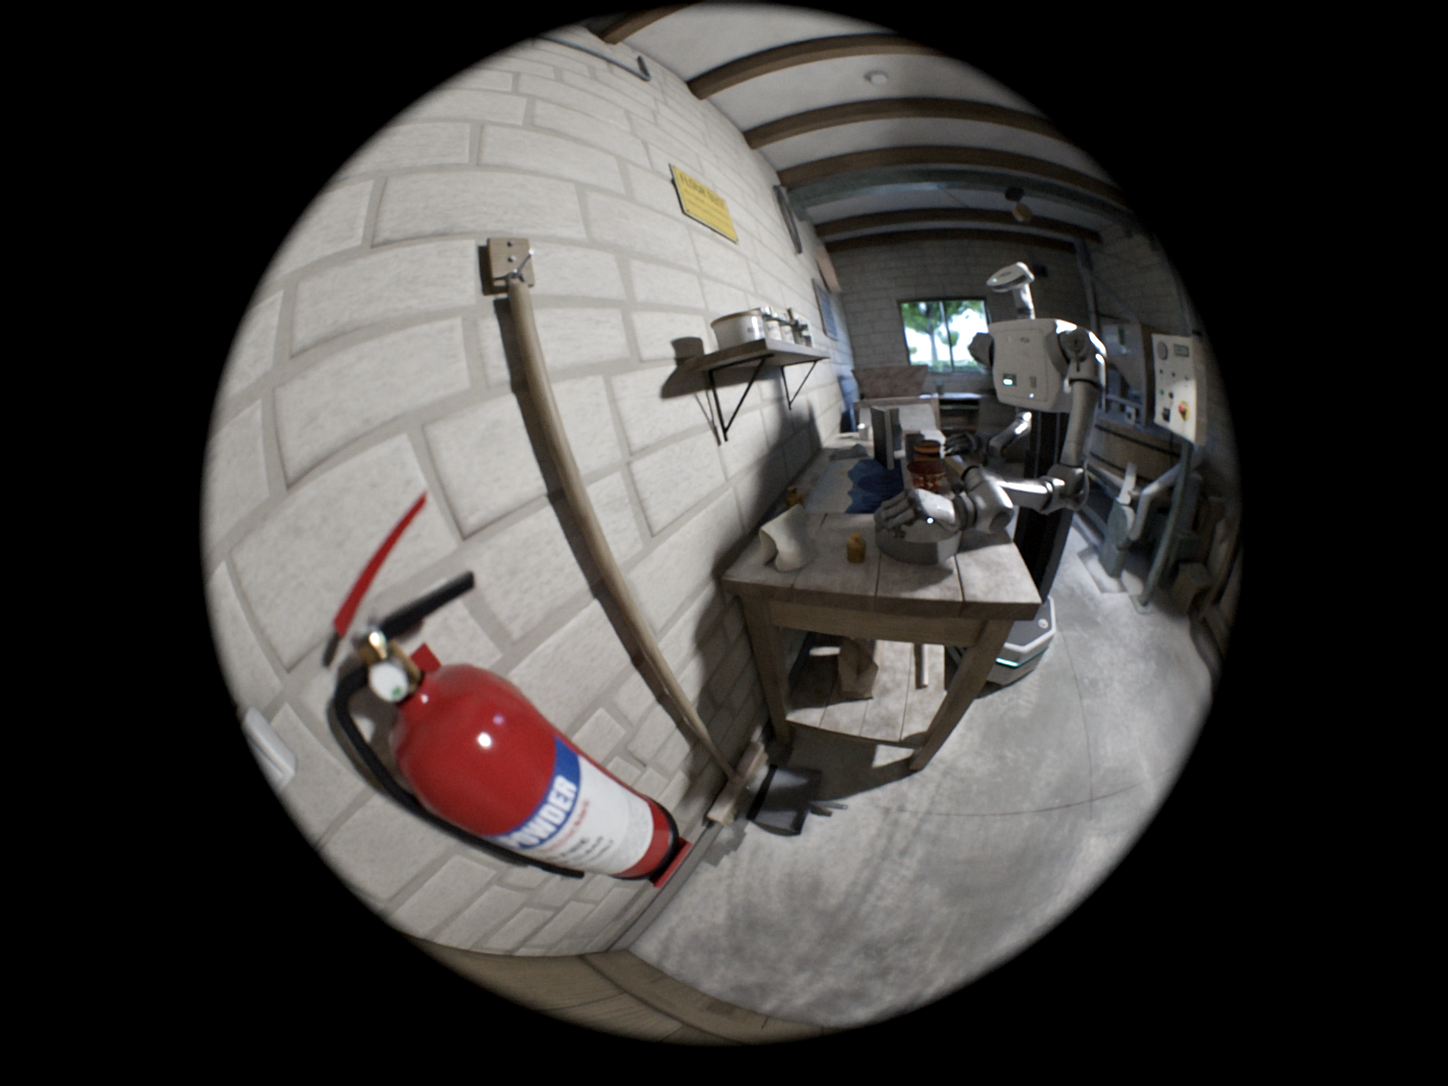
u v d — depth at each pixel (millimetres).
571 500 328
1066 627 816
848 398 2427
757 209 845
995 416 2579
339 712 56
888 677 887
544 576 322
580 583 367
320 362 70
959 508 424
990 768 549
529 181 182
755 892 453
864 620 554
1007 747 575
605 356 378
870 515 727
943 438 1211
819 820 654
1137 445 587
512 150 126
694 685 579
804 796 751
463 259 169
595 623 382
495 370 248
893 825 546
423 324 162
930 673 830
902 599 449
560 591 340
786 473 1009
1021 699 700
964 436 804
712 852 613
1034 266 1306
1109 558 835
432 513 206
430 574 205
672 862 230
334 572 111
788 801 748
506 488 277
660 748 489
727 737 713
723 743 695
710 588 629
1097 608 753
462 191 115
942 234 1717
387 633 105
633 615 401
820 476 1078
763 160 989
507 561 281
